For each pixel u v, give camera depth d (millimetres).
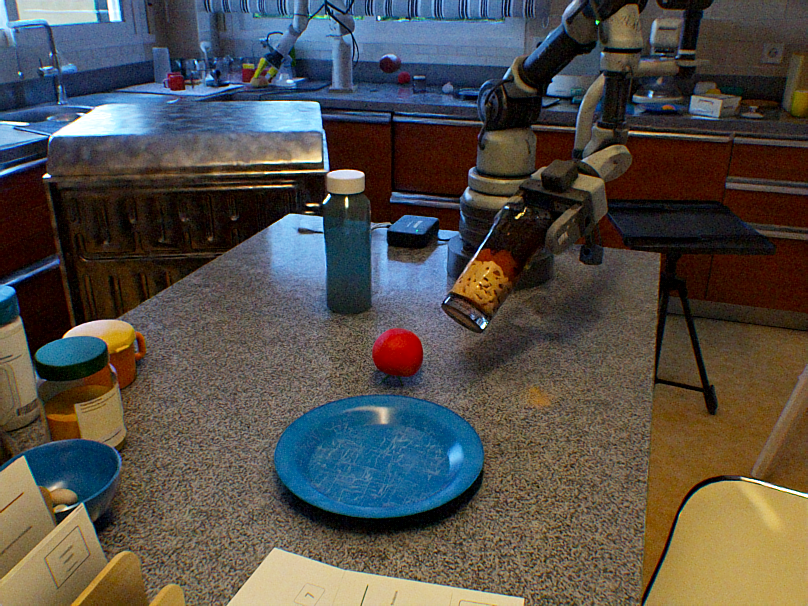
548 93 3376
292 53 3874
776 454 2131
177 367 942
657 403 2577
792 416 2044
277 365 948
